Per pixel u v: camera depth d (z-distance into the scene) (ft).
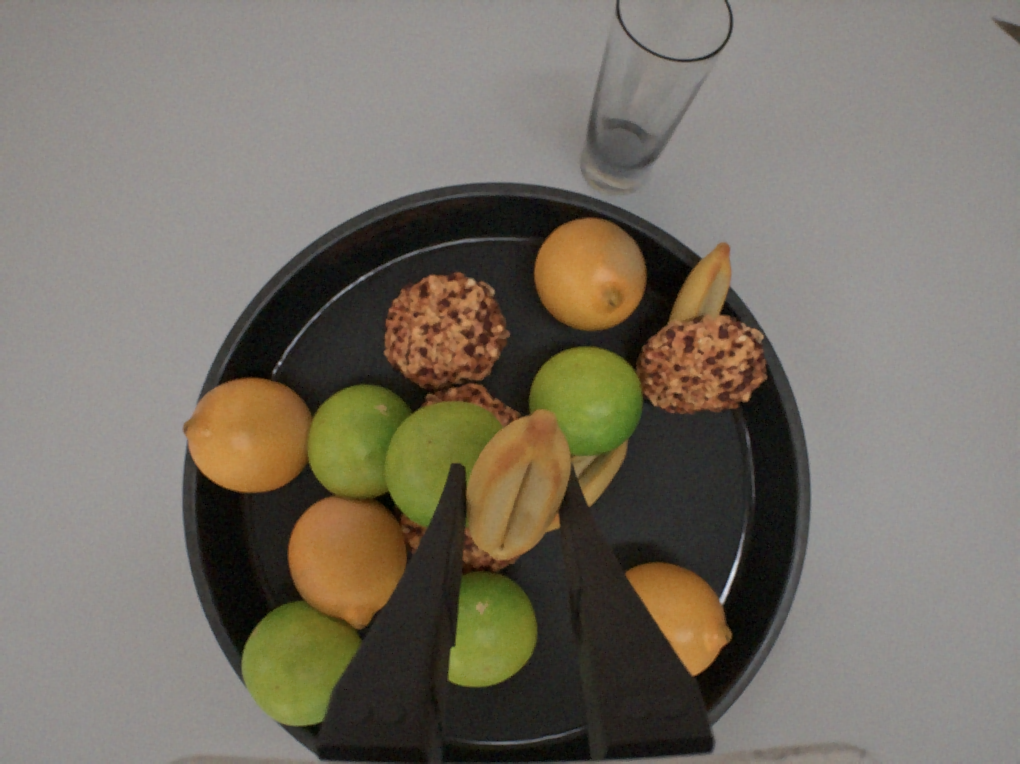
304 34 1.162
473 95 1.161
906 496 1.109
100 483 1.042
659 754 0.306
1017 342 1.159
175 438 1.059
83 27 1.146
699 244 1.146
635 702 0.317
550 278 0.940
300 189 1.123
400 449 0.799
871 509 1.103
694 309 0.961
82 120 1.120
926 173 1.193
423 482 0.770
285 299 1.005
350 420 0.878
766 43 1.208
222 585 0.946
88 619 1.011
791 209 1.165
